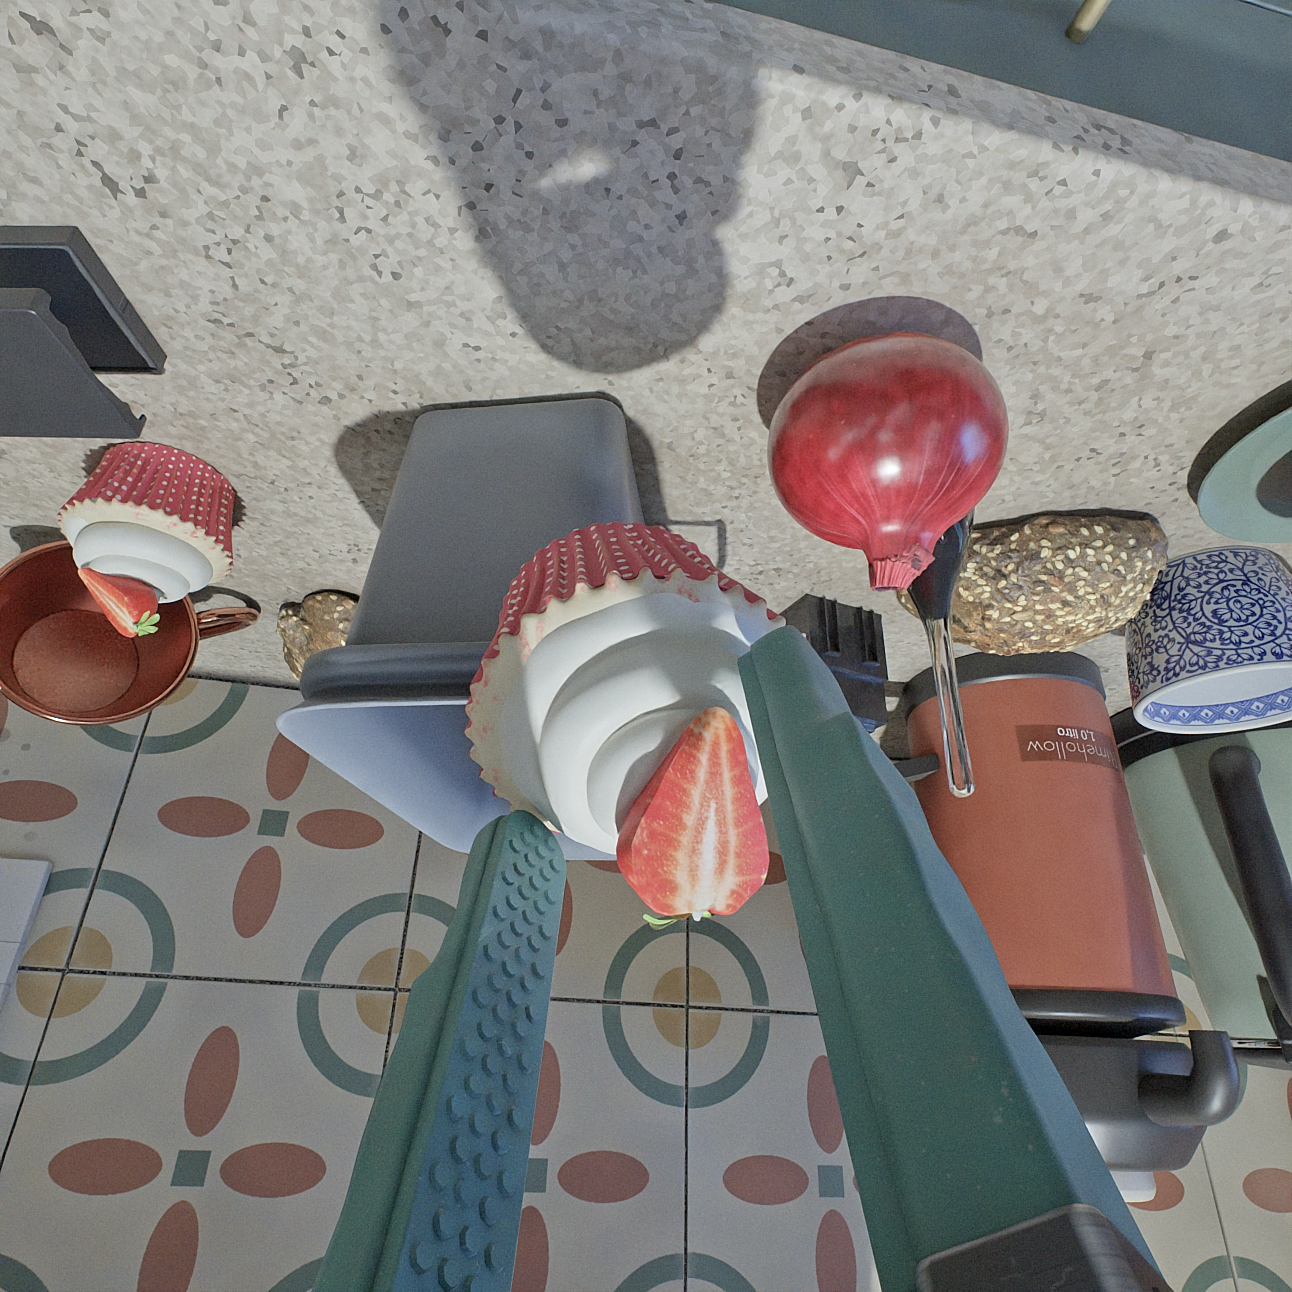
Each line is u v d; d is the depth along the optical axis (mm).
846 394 244
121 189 241
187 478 345
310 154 228
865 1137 60
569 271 259
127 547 326
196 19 199
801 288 261
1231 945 484
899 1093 59
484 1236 93
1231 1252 554
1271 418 287
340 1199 464
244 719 569
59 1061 464
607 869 577
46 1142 447
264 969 505
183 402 323
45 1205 436
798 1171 520
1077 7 298
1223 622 358
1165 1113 362
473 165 229
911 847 78
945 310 266
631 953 556
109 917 500
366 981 514
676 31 202
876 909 75
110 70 210
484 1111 104
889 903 74
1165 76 288
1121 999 392
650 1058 530
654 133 219
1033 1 292
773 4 251
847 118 213
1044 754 451
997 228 239
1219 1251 553
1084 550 351
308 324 284
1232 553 375
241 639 521
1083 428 313
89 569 331
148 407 326
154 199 243
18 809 515
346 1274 85
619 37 199
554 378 302
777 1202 510
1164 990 404
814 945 77
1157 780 537
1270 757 489
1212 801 503
